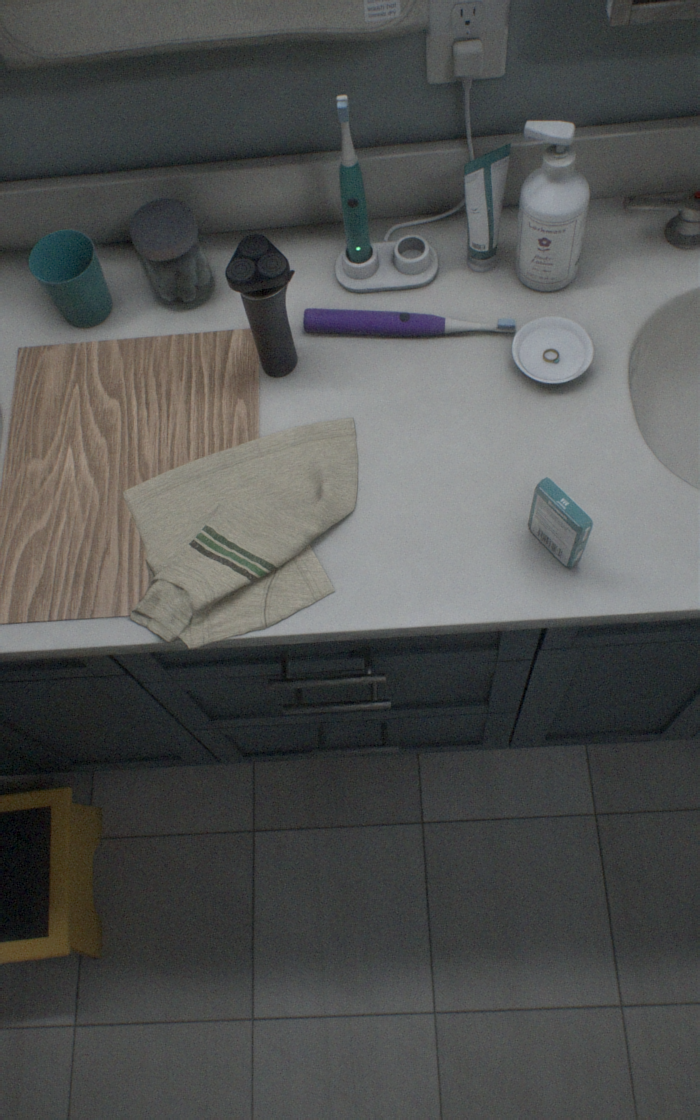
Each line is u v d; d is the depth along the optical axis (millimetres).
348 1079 1590
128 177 1144
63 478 1098
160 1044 1636
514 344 1093
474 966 1642
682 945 1627
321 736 1462
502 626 999
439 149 1119
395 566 1021
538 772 1763
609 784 1743
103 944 1708
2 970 1705
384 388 1111
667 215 1176
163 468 1092
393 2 865
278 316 1032
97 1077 1624
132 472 1093
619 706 1455
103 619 1025
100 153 1128
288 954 1675
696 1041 1568
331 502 1031
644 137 1108
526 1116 1547
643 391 1196
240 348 1149
